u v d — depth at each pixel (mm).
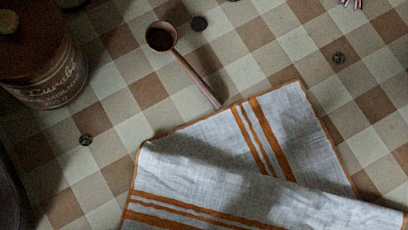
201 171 545
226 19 613
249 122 577
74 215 550
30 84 493
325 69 595
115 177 561
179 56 578
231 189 542
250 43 604
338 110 582
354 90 588
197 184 547
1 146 551
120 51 601
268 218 542
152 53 601
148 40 591
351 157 567
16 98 585
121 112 581
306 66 596
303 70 595
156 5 618
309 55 600
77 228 546
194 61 598
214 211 545
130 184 559
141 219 547
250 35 607
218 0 619
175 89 589
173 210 550
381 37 607
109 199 554
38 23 479
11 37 474
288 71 595
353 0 620
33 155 567
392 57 600
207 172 545
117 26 610
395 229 542
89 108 582
